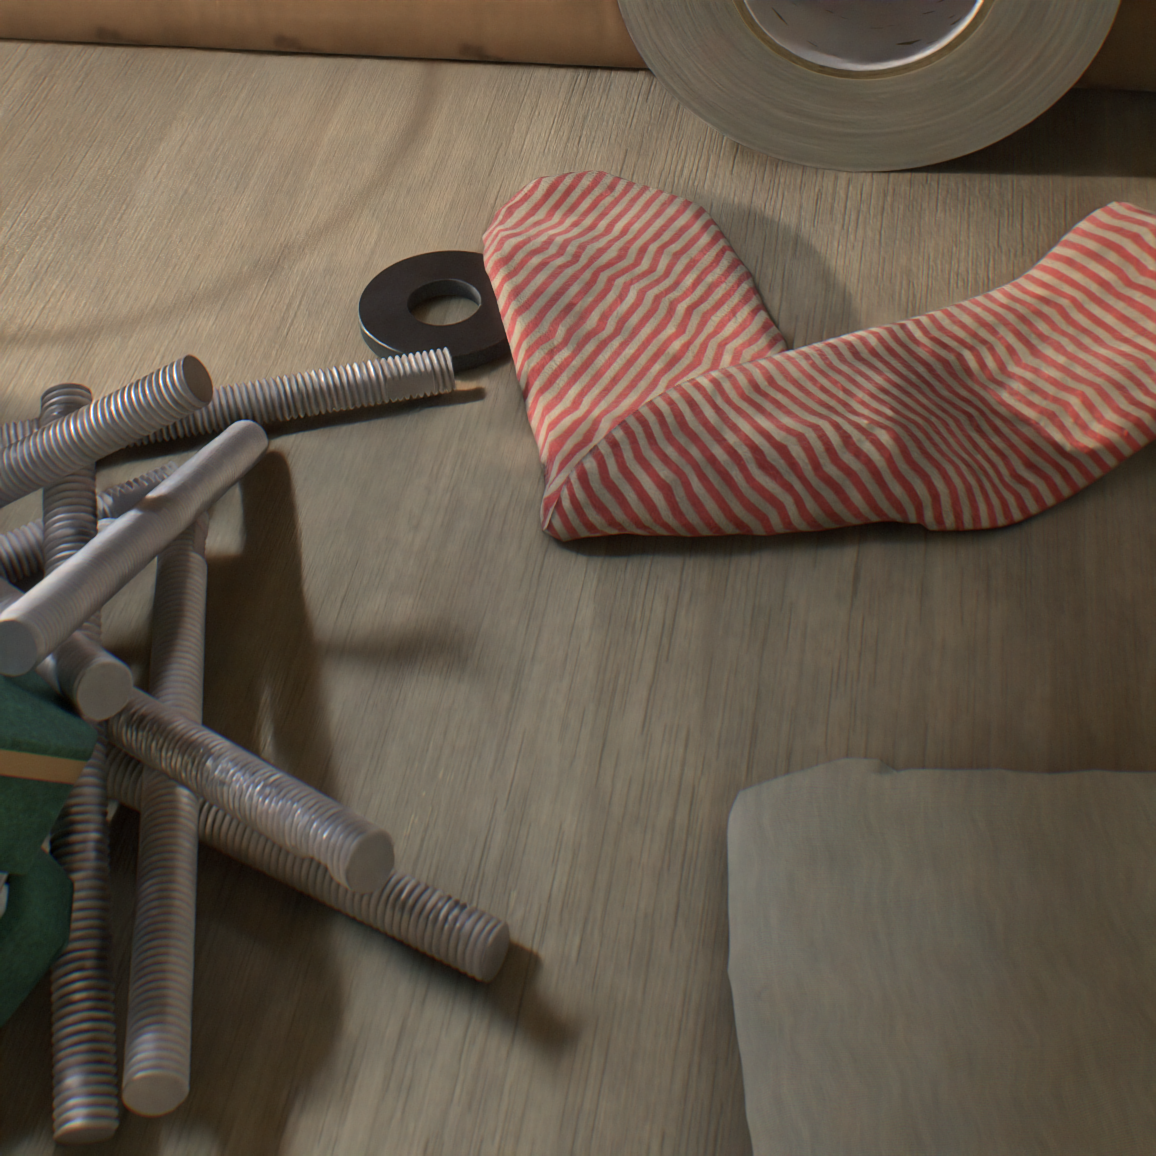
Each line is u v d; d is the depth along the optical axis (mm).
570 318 615
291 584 551
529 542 558
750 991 433
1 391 623
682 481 545
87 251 676
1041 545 545
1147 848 460
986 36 649
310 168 706
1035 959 439
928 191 672
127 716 472
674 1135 423
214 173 707
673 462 548
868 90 666
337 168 705
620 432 552
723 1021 443
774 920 445
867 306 628
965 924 447
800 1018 423
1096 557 541
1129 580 534
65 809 456
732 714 507
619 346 608
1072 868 457
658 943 458
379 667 526
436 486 577
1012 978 434
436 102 734
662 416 556
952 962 439
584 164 697
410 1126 429
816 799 463
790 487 544
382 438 594
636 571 547
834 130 676
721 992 448
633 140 707
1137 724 498
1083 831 463
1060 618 525
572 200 668
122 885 480
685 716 507
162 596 522
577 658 524
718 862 474
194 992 456
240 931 468
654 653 524
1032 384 582
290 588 550
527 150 706
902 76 662
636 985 450
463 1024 446
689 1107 428
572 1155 421
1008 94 659
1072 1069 415
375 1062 440
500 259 632
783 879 452
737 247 655
